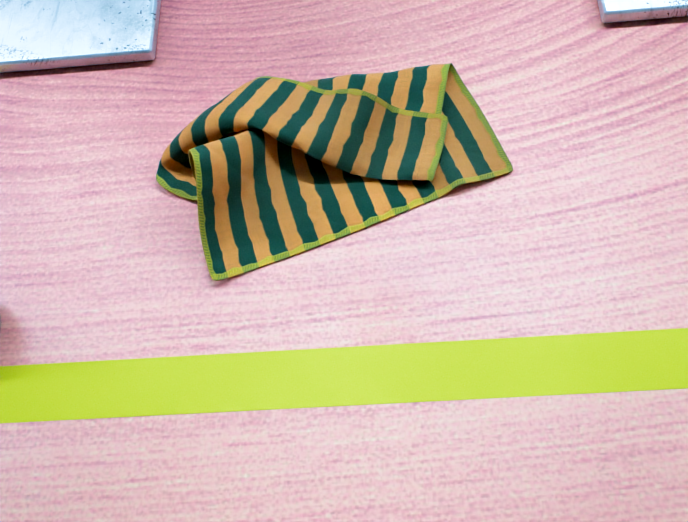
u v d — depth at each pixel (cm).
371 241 46.1
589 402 40.9
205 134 47.1
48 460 42.0
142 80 53.0
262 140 46.8
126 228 48.0
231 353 43.8
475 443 40.5
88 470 41.6
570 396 41.1
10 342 45.3
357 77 49.8
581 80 49.9
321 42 53.2
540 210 46.1
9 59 53.5
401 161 47.7
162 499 40.6
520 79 50.4
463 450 40.4
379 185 47.6
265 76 50.5
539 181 47.0
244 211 46.6
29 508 40.9
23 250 47.9
